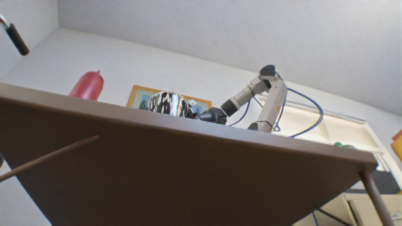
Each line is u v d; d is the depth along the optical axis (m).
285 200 0.488
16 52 1.325
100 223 0.574
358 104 2.601
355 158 0.384
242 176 0.398
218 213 0.527
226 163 0.364
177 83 1.742
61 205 0.486
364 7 1.795
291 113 2.001
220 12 1.846
